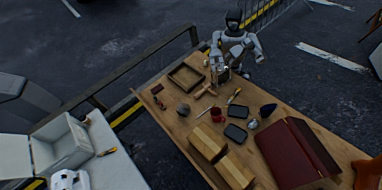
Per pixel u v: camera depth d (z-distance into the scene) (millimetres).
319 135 1036
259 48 1161
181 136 1206
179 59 2785
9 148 1158
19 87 2245
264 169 989
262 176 971
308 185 907
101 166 1299
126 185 1184
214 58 1107
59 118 1410
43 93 2568
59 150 1448
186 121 1266
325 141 1011
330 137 1018
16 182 2078
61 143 1485
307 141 874
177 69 1585
